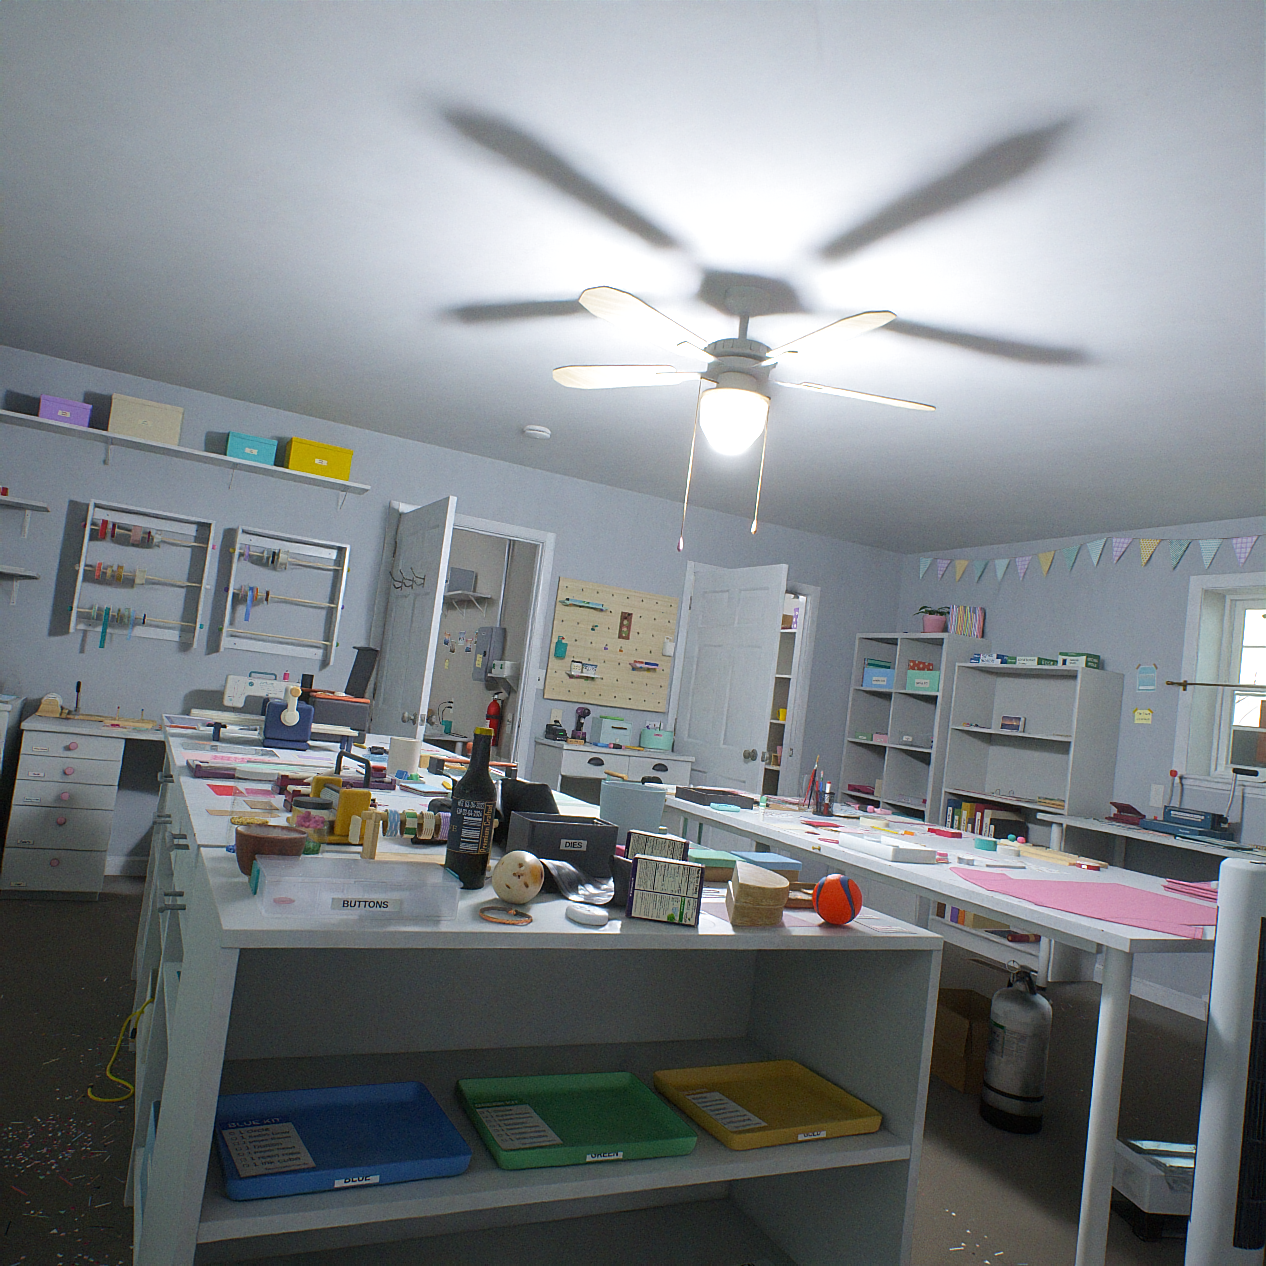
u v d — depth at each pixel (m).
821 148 2.207
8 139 2.643
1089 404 3.593
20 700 4.420
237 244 3.137
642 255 2.851
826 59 1.910
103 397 4.820
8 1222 1.938
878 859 2.867
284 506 5.192
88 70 2.269
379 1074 1.297
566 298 3.233
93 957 3.574
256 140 2.484
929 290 2.841
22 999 3.091
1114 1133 2.157
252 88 2.257
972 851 3.395
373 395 4.684
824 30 1.831
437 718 7.870
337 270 3.243
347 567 5.226
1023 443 4.149
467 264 3.067
